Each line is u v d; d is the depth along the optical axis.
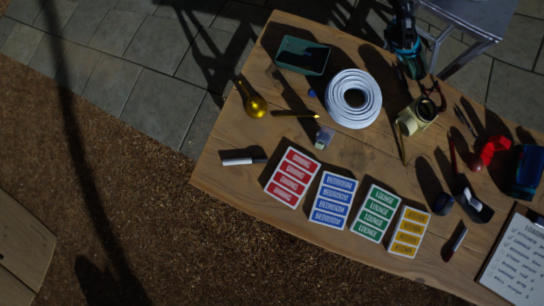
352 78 0.677
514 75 1.319
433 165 0.661
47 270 1.645
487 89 1.341
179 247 1.508
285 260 1.415
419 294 1.248
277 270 1.413
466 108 0.662
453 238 0.616
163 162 1.599
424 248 0.630
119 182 1.625
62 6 2.051
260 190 0.726
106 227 1.603
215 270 1.461
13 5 2.187
